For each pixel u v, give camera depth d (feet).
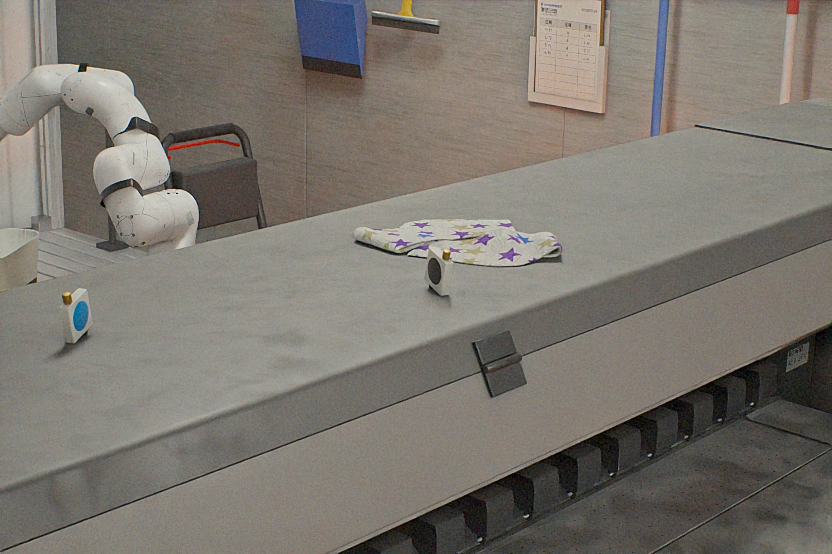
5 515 3.326
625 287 4.999
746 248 5.532
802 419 7.113
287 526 3.831
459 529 5.618
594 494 6.280
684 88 12.343
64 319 4.209
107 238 18.073
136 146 9.819
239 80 15.948
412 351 4.284
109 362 4.109
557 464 6.202
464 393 4.373
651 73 12.527
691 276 5.258
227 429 3.786
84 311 4.273
